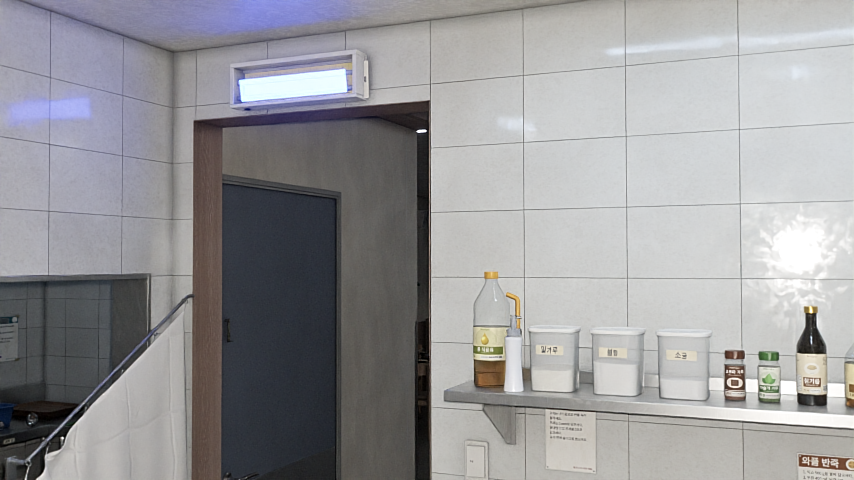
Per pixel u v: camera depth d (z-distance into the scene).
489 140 2.561
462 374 2.577
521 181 2.517
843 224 2.173
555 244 2.472
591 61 2.442
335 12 2.564
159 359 2.820
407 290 4.866
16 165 2.423
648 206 2.369
